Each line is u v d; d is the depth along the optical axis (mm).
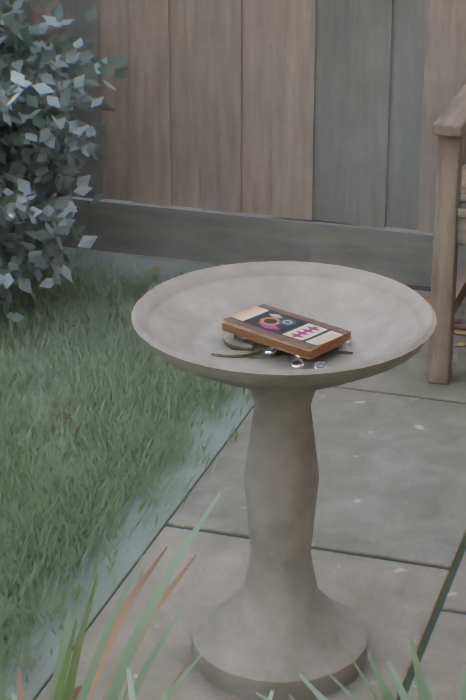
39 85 3999
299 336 2703
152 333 2708
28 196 4173
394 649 2994
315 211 4655
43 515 3396
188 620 3081
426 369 4120
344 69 4484
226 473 3614
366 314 2846
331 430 3807
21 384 4001
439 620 3079
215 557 3290
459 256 4563
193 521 3421
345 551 3318
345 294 2897
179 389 3965
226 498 3511
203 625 2963
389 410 3904
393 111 4486
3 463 3576
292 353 2682
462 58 4371
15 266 4262
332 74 4499
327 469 3631
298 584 2875
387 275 4645
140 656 2973
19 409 3888
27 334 4273
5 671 2833
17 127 4440
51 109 4351
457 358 4182
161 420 3786
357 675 2914
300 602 2882
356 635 2938
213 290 2901
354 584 3197
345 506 3479
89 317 4400
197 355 2722
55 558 3246
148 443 3673
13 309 4439
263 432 2779
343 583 3201
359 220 4617
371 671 2931
